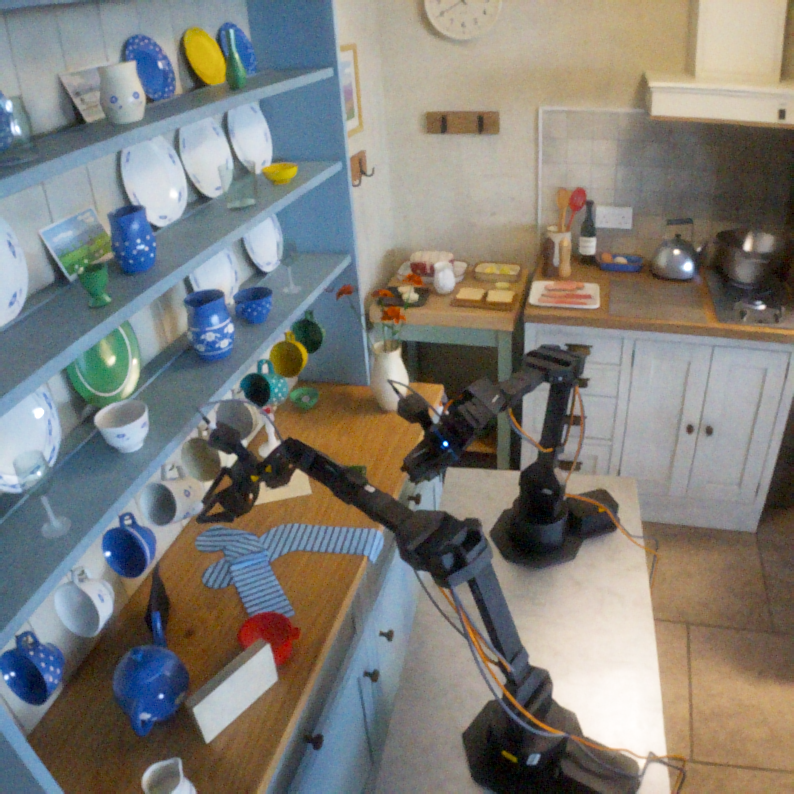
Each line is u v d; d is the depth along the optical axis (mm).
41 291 1109
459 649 1324
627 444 2659
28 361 877
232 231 1300
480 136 2768
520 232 2935
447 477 1793
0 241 989
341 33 2285
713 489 2654
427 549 993
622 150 2631
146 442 1173
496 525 1610
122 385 1297
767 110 2033
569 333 2496
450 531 1019
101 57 1168
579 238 2869
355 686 1584
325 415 2015
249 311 1526
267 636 1258
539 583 1457
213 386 1326
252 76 1601
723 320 2307
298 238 1944
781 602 2380
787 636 2245
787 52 2266
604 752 1051
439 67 2664
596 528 1571
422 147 2857
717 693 2090
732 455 2562
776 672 2126
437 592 1457
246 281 1800
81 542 960
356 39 2426
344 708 1493
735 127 2457
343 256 1911
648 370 2476
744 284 2544
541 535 1502
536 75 2580
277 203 1465
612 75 2500
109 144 931
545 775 1071
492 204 2905
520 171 2799
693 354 2394
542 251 2944
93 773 1075
